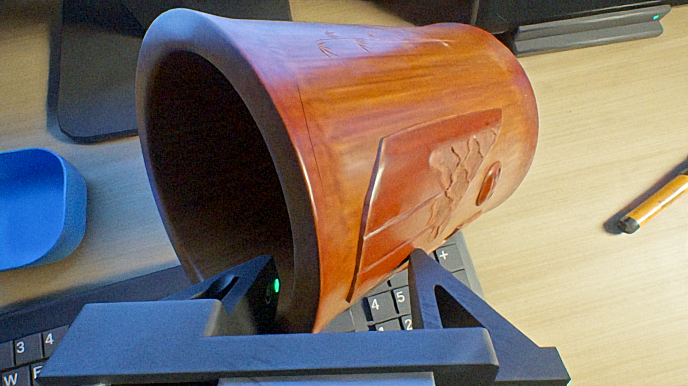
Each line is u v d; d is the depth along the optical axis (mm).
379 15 391
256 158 187
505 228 325
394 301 292
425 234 124
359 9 393
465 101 135
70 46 367
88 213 330
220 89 152
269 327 115
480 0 335
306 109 85
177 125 151
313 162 81
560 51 377
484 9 342
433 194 117
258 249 170
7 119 358
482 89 147
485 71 155
